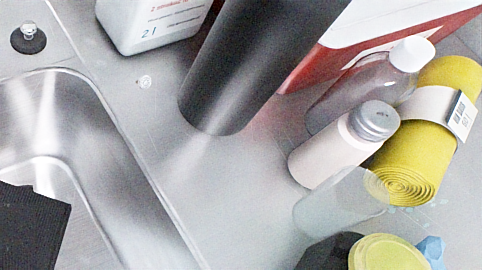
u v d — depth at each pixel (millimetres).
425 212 475
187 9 495
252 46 377
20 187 618
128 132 491
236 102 439
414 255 349
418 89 486
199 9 505
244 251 439
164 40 531
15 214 578
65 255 620
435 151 434
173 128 498
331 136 420
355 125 397
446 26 524
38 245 585
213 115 466
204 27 571
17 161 671
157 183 466
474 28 582
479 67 492
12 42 528
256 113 474
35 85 536
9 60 522
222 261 433
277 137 503
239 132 502
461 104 456
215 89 438
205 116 474
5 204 582
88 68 527
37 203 612
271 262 436
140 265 560
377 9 456
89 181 626
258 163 486
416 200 445
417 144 438
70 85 540
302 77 491
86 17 563
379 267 342
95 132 551
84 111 557
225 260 433
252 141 498
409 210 474
